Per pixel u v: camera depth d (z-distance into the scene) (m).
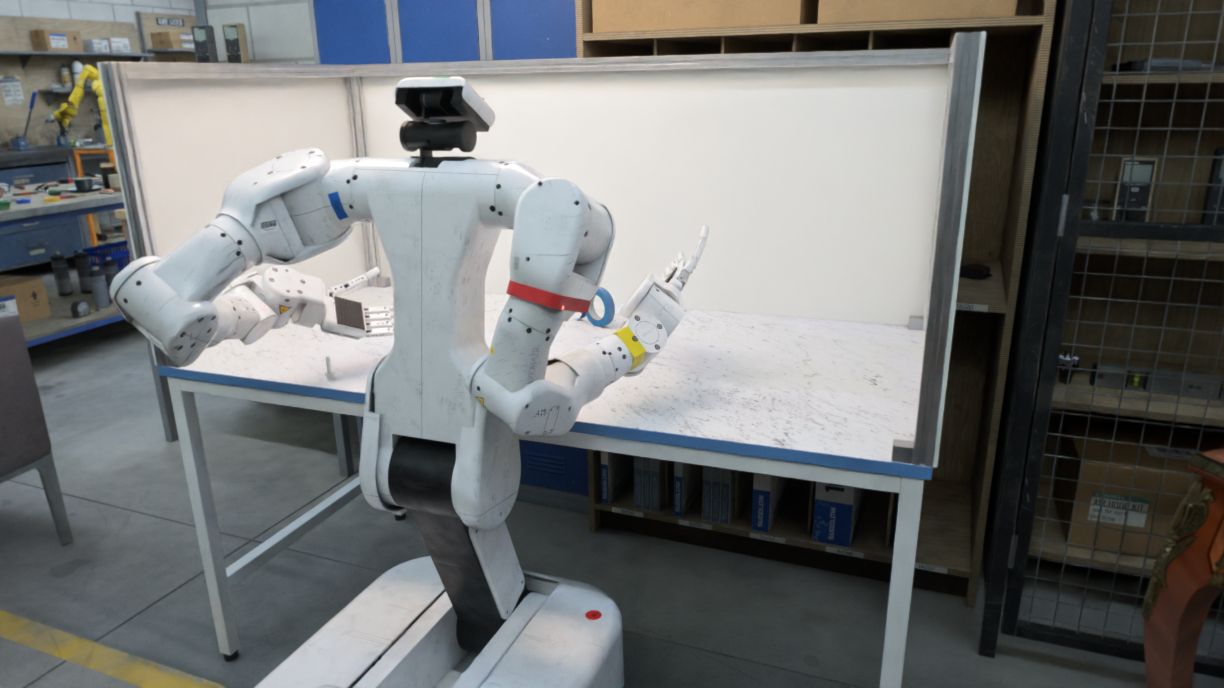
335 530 2.594
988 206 2.353
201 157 1.837
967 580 2.187
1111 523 2.113
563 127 2.112
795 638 2.056
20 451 2.360
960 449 2.581
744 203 2.007
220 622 1.974
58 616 2.192
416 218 1.254
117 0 7.117
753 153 1.965
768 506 2.315
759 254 2.031
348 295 2.337
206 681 1.943
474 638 1.583
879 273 1.944
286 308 1.552
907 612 1.347
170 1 7.587
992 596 1.926
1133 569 2.076
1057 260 1.675
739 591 2.249
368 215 1.305
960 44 1.077
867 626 2.095
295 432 3.332
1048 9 1.722
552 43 2.243
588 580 2.311
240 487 2.883
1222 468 1.174
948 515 2.414
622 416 1.464
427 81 1.244
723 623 2.118
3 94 6.328
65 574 2.382
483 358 1.263
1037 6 1.984
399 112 2.264
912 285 1.926
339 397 1.624
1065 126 1.600
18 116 6.447
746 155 1.972
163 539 2.559
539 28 2.245
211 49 3.087
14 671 1.985
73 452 3.185
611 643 1.480
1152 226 1.594
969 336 2.474
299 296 1.545
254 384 1.694
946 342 1.193
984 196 2.349
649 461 2.424
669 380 1.634
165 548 2.509
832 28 1.891
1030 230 1.977
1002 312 1.928
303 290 1.560
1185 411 1.954
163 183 1.751
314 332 1.995
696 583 2.288
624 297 2.190
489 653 1.442
